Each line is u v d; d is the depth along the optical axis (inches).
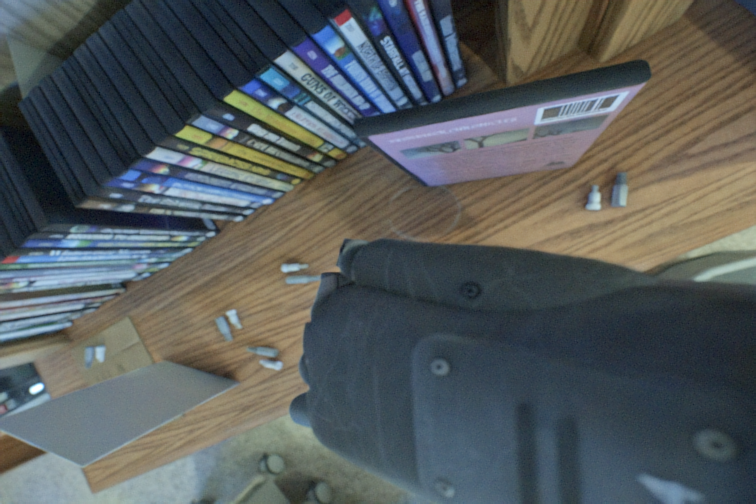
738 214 11.84
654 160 12.66
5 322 16.87
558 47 12.95
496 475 2.07
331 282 4.27
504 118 7.69
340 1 8.50
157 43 10.30
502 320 2.33
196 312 18.57
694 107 12.38
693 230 12.19
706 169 12.18
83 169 10.97
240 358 17.57
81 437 12.29
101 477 19.96
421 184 14.72
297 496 47.29
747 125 11.91
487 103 7.27
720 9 12.33
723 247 34.76
